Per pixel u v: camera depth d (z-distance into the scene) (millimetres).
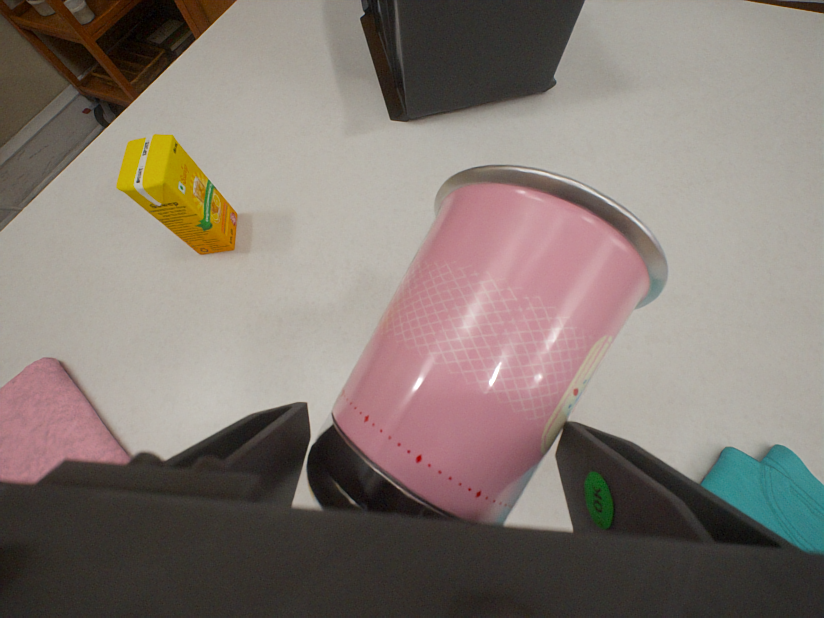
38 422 277
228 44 485
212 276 342
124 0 1299
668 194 348
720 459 250
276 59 466
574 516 85
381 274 332
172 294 337
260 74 456
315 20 494
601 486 73
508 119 400
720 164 358
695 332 294
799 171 349
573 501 86
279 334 315
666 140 374
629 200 348
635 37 441
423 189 368
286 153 399
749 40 427
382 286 327
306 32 485
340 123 413
